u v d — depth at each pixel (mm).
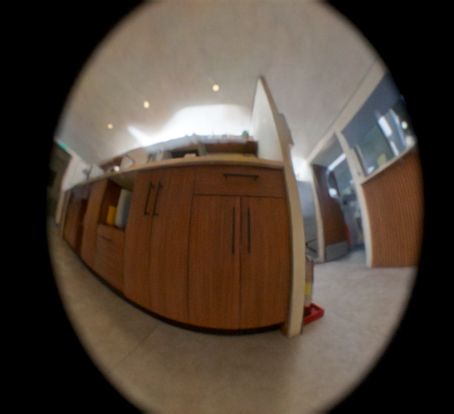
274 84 1024
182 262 454
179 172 570
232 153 1375
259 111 1074
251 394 120
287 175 567
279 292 436
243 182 569
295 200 531
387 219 433
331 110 1061
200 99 1250
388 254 368
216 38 556
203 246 480
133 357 124
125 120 1124
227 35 535
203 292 426
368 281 426
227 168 586
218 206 530
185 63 753
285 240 502
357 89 528
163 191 538
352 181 2801
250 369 220
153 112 1238
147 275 417
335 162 2213
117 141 1429
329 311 415
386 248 407
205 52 685
